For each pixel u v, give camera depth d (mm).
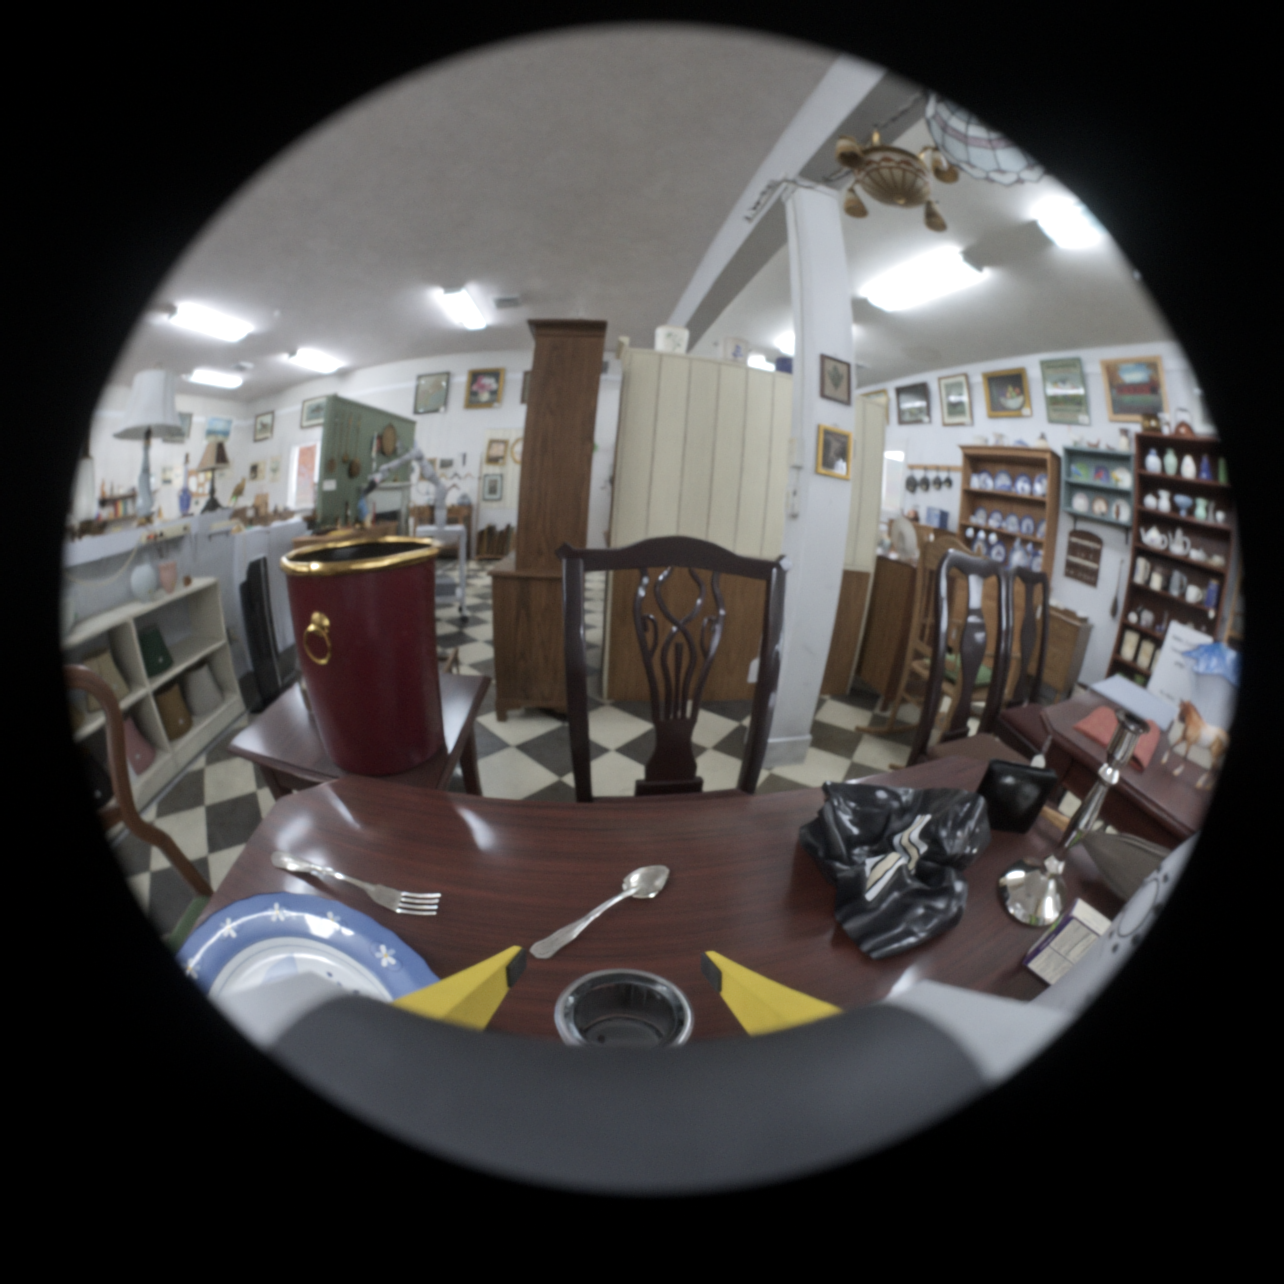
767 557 2177
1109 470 1534
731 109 810
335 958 147
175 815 581
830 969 209
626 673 2241
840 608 2321
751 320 3640
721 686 2340
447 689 907
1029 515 2566
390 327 3668
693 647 851
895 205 686
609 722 2046
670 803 431
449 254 2319
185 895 362
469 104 640
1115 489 1466
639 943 249
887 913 227
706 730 2036
